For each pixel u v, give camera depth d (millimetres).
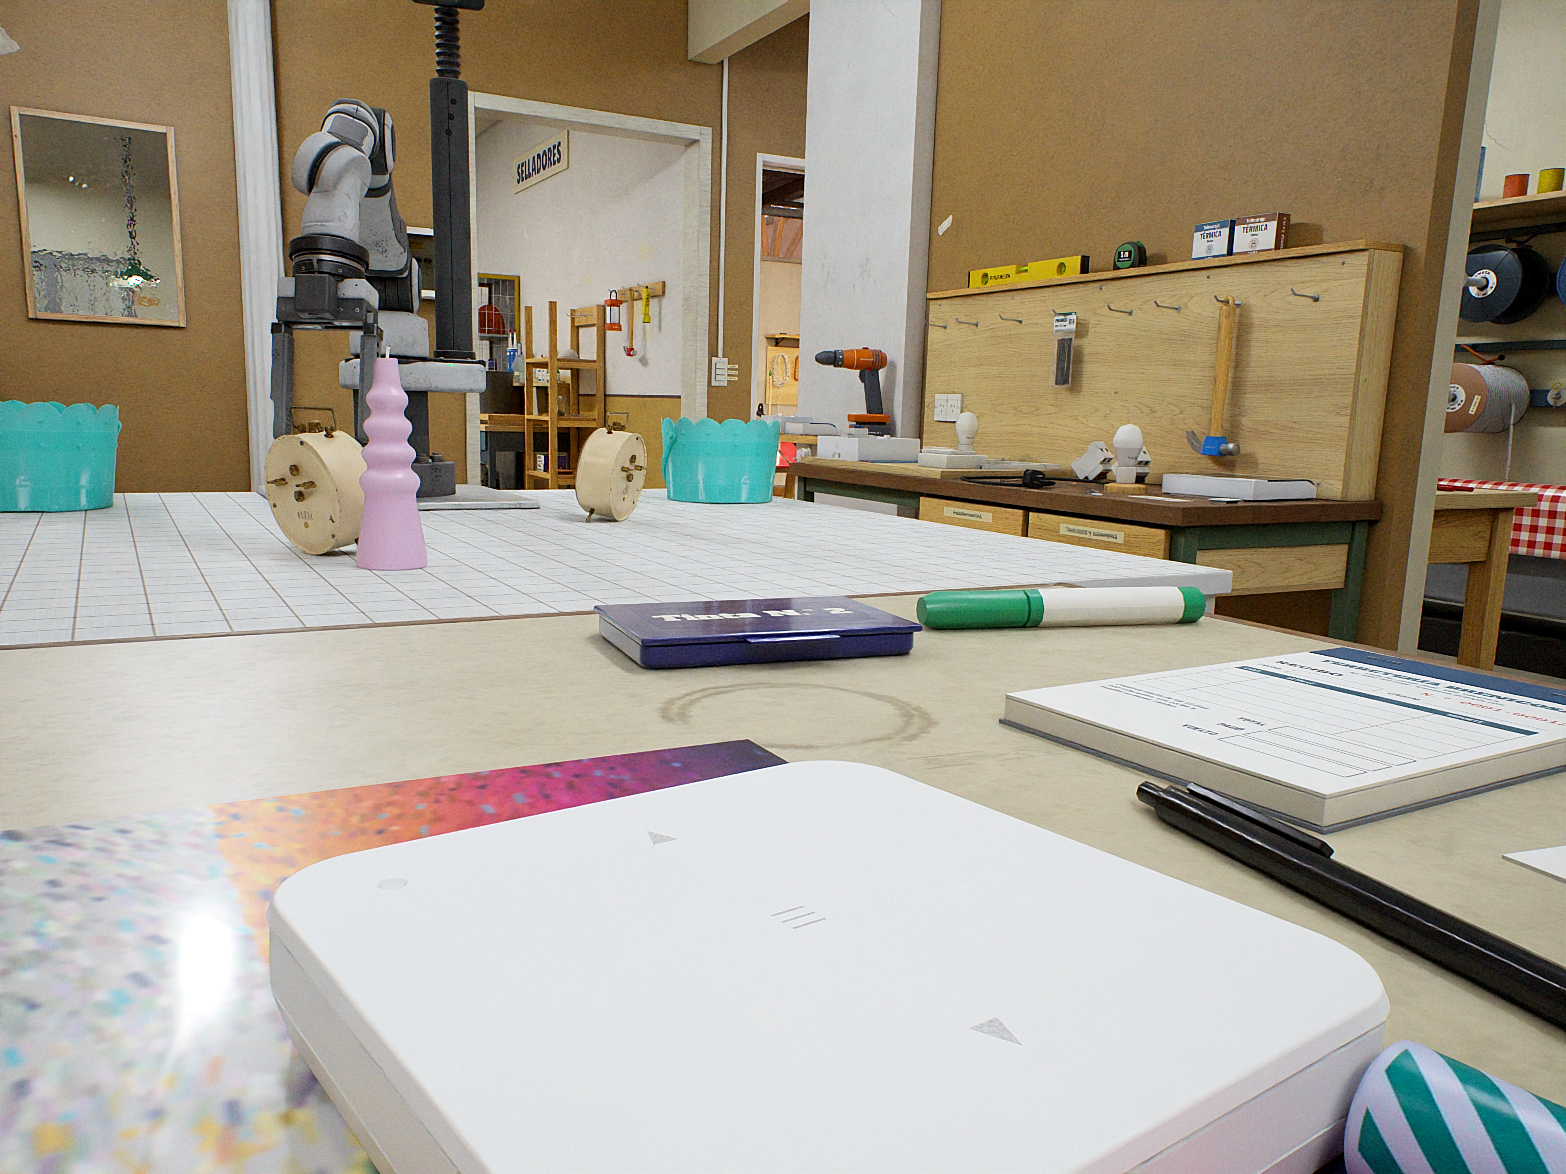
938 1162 111
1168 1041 134
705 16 4755
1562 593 3876
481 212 8150
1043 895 173
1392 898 219
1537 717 351
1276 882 244
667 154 5371
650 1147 112
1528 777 319
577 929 158
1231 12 2547
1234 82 2547
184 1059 165
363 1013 136
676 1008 138
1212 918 167
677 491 1826
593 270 6292
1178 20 2671
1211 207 2614
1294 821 279
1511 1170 125
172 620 782
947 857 186
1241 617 2598
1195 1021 139
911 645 457
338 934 155
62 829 248
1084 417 2848
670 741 332
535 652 444
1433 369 2263
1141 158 2784
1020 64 3135
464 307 1725
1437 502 2575
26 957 193
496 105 4584
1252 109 2511
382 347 1618
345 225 1108
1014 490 2429
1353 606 2316
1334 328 2254
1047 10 3036
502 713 357
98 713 346
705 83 4974
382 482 1018
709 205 5053
